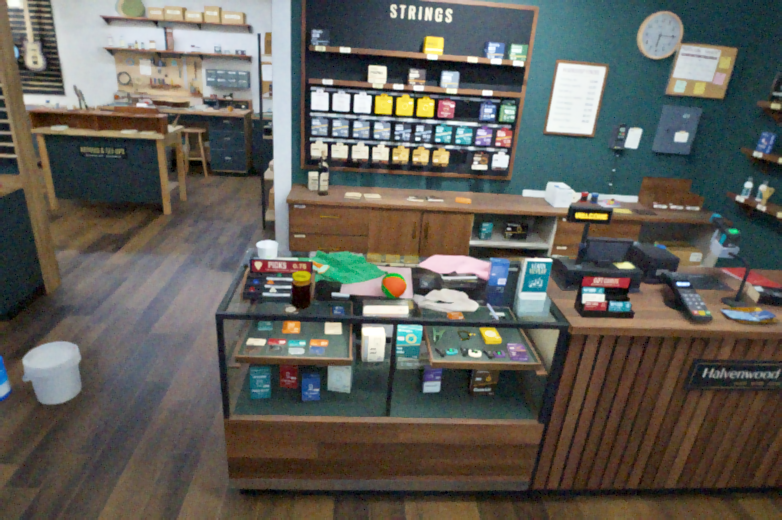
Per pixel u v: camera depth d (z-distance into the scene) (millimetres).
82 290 3725
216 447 2384
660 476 2166
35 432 2378
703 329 1848
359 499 2165
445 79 3224
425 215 3323
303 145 3460
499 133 3392
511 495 2236
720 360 1917
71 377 2585
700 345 1893
